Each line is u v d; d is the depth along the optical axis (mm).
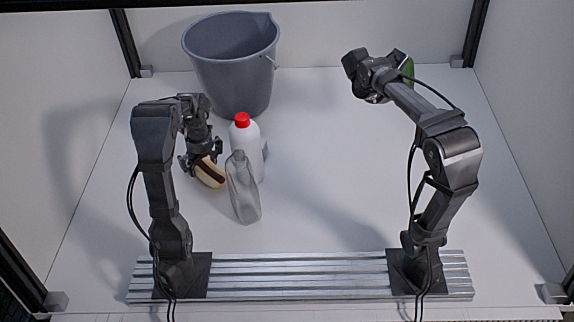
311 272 1169
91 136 1506
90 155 1496
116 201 1409
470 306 1129
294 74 1830
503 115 1538
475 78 1764
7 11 620
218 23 1638
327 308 1140
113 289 1201
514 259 1214
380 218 1324
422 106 899
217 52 1691
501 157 1471
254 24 1638
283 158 1508
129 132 1628
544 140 1273
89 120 1496
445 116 865
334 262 1183
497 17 1566
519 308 1123
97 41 1567
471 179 856
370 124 1606
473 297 1145
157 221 1029
